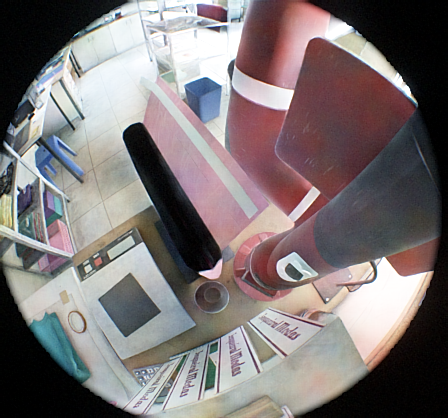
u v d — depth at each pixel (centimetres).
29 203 92.6
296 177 26.0
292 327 17.6
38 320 48.3
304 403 9.9
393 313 25.5
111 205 149.2
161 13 115.8
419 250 12.1
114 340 44.2
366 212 11.5
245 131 26.8
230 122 28.2
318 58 10.0
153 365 44.9
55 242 122.4
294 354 12.3
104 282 50.9
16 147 84.3
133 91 204.7
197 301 44.8
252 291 53.5
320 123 14.6
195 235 59.9
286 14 11.2
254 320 29.5
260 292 53.4
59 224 116.2
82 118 189.5
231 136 29.5
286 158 22.0
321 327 13.4
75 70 222.7
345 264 17.2
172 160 25.8
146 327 46.6
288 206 28.7
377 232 10.7
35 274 93.7
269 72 18.1
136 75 220.7
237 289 55.1
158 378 20.0
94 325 51.6
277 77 18.4
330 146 15.5
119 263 53.2
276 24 12.7
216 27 123.0
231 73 38.2
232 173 18.6
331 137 14.7
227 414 9.9
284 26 12.6
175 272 56.9
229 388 11.4
